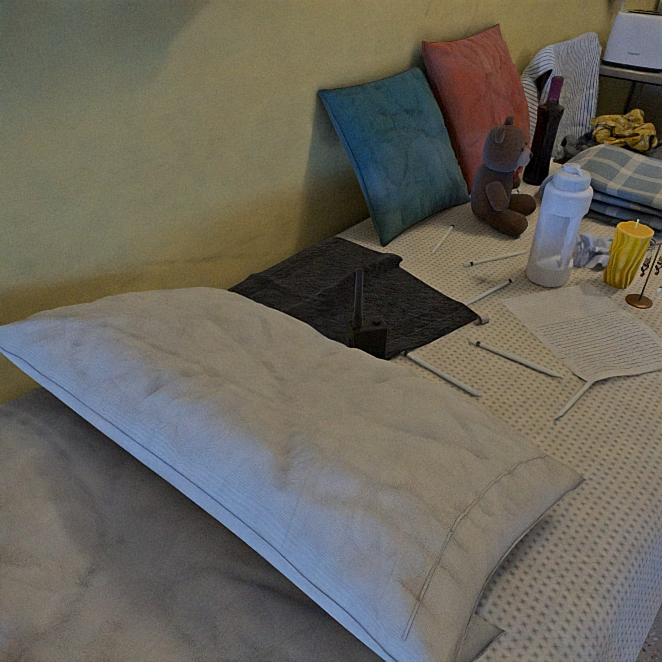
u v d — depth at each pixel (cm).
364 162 132.6
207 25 102.8
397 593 47.5
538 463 70.6
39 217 93.9
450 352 104.9
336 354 80.7
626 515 77.7
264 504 54.3
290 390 72.1
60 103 89.3
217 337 77.2
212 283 128.9
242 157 121.0
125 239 107.6
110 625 56.3
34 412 74.9
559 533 75.1
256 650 53.5
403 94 140.5
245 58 111.7
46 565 60.6
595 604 68.3
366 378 74.7
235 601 57.0
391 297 118.4
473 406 74.6
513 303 117.7
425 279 124.9
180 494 68.7
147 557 62.5
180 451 60.9
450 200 148.2
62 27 85.3
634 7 255.3
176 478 61.4
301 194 139.4
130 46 94.0
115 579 60.1
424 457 60.3
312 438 59.3
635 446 87.0
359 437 60.9
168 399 64.6
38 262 96.8
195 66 104.3
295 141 130.8
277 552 53.0
